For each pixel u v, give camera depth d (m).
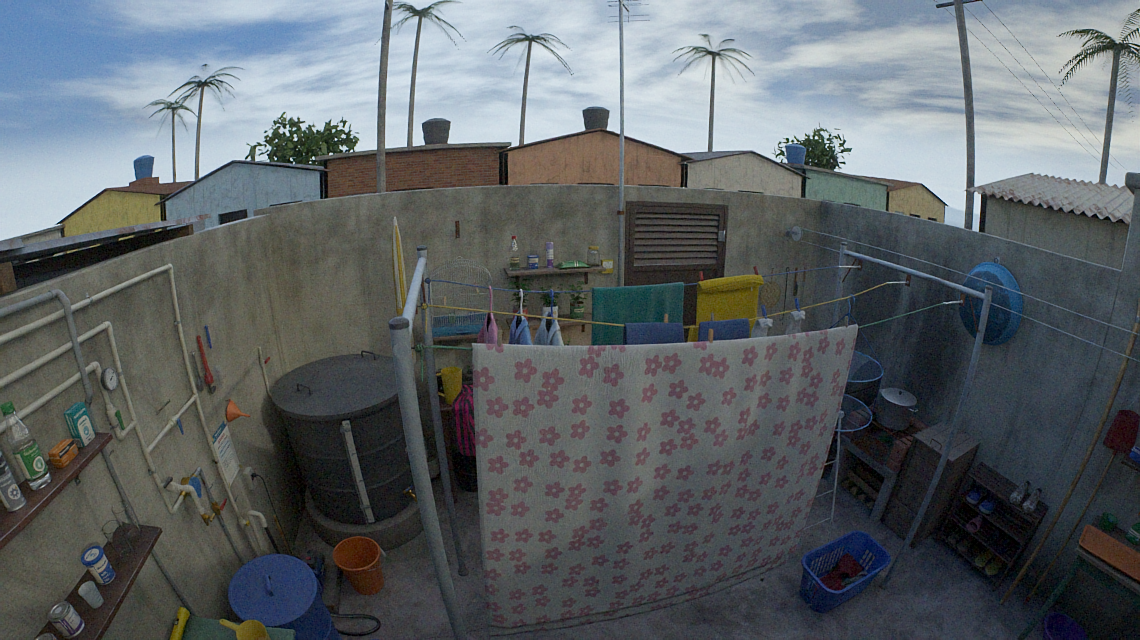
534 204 3.261
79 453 0.691
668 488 1.469
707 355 1.334
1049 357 1.700
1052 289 1.658
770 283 3.945
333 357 3.006
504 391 1.204
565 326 3.591
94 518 0.761
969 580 1.880
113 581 0.670
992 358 2.184
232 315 2.143
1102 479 1.230
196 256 1.704
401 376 0.953
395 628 2.049
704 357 1.333
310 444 2.374
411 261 3.154
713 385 1.366
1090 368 1.395
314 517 2.598
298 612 1.372
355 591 2.265
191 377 1.569
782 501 1.634
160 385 1.330
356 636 1.935
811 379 1.498
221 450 1.817
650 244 3.579
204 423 1.639
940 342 2.677
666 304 2.152
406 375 0.956
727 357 1.354
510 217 3.245
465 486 3.333
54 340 0.708
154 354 1.304
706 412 1.391
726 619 2.144
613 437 1.330
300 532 2.675
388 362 2.946
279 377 2.863
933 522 2.333
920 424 2.788
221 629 1.046
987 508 1.923
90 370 0.849
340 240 2.972
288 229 2.837
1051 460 1.625
